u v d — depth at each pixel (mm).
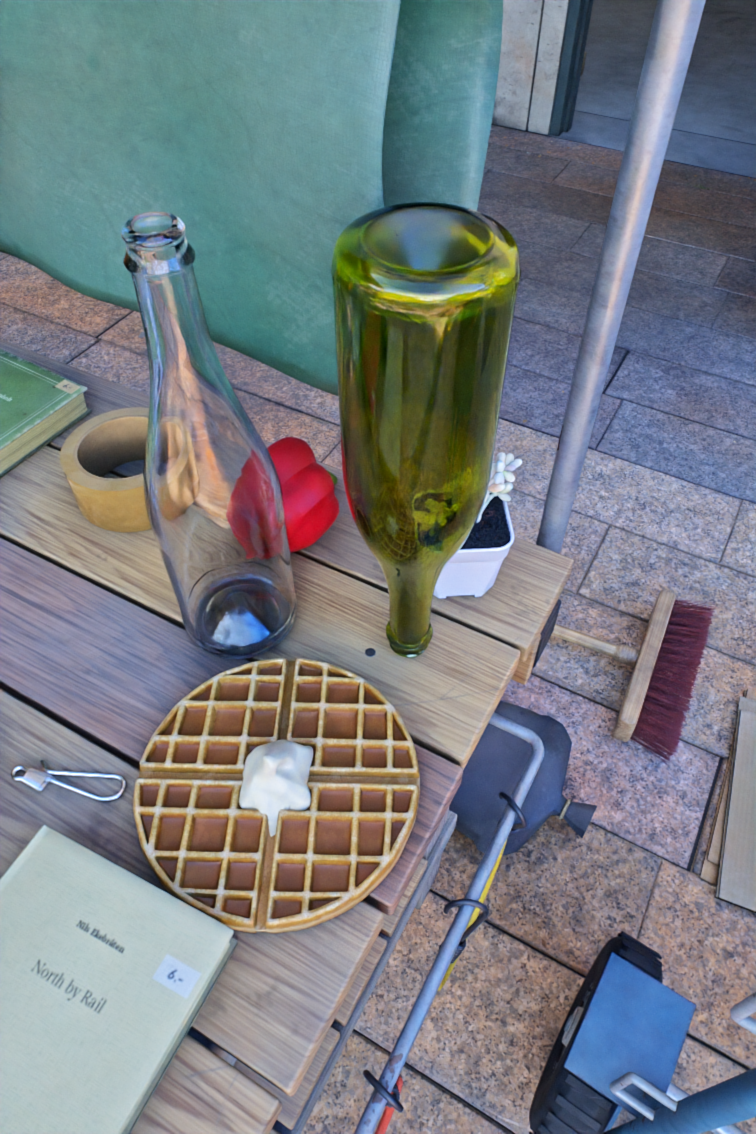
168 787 479
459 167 532
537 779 1188
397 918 934
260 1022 408
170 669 551
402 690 539
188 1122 380
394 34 373
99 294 630
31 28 478
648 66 383
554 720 1265
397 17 369
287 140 439
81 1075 370
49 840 444
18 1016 387
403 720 524
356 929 438
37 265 664
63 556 621
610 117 3144
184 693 538
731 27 3913
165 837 460
